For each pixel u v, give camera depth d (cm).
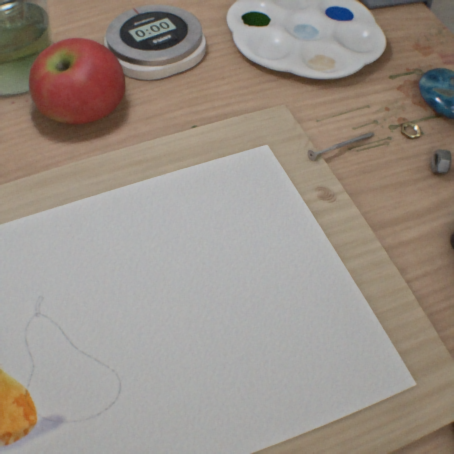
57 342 37.2
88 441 34.1
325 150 45.5
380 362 37.5
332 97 49.8
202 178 43.9
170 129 47.2
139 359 36.9
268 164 44.8
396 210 44.4
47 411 34.8
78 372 36.3
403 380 36.9
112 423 34.7
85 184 43.3
